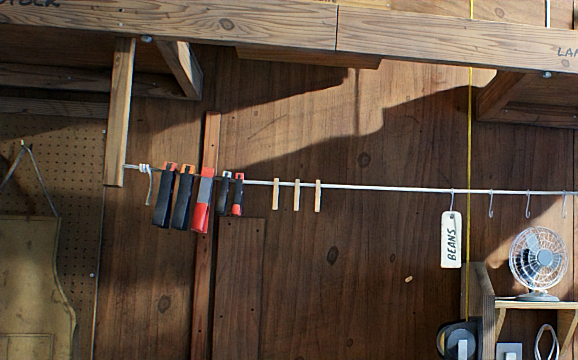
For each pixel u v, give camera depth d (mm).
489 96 2224
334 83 2295
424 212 2317
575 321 2246
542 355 2355
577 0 2536
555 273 2398
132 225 2102
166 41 1648
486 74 2422
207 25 1635
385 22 1737
